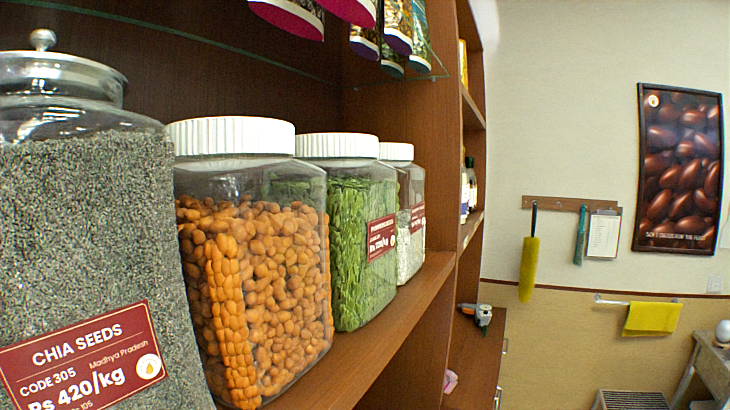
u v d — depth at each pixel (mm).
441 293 726
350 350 312
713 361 684
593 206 1130
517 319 1385
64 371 83
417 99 691
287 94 599
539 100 1212
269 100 555
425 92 679
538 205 1270
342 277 336
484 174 1356
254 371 206
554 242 1264
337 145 346
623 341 1108
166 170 142
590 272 1186
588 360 1206
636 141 1010
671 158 922
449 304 720
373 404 878
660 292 1003
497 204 1379
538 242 1240
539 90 1204
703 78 765
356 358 296
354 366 282
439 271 563
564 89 1145
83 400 88
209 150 204
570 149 1176
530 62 1199
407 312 401
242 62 482
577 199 1176
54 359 80
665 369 975
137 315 122
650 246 1017
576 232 1207
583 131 1133
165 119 369
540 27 1140
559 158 1208
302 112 648
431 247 725
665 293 988
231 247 189
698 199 864
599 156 1112
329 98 737
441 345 742
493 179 1373
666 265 982
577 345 1235
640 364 1056
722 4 590
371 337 339
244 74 490
